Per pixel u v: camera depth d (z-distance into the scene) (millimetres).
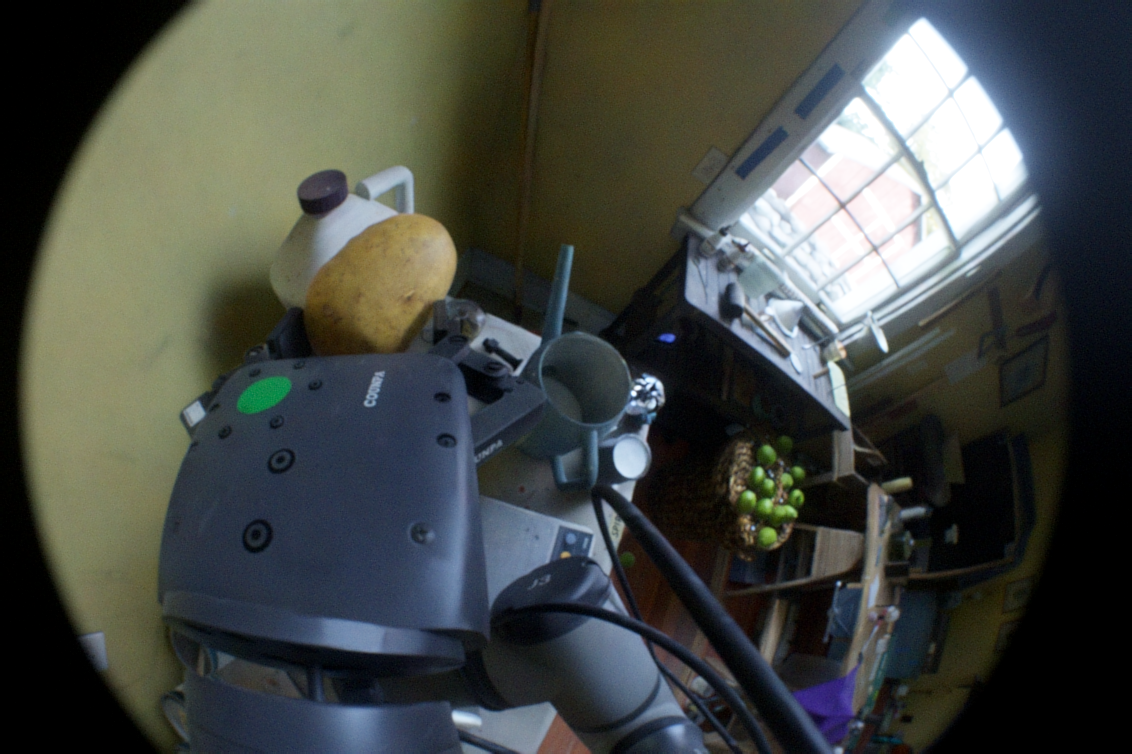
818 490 1268
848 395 1045
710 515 938
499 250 1250
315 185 202
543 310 1465
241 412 68
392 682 144
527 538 402
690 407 1424
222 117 111
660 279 1020
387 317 142
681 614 1174
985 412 584
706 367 1106
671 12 330
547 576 176
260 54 93
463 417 93
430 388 97
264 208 245
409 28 228
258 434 63
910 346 694
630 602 153
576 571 165
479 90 535
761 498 866
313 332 133
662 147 682
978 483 585
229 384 78
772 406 1123
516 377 137
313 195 198
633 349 987
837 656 1141
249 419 66
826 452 1186
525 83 574
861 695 422
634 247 1031
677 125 607
